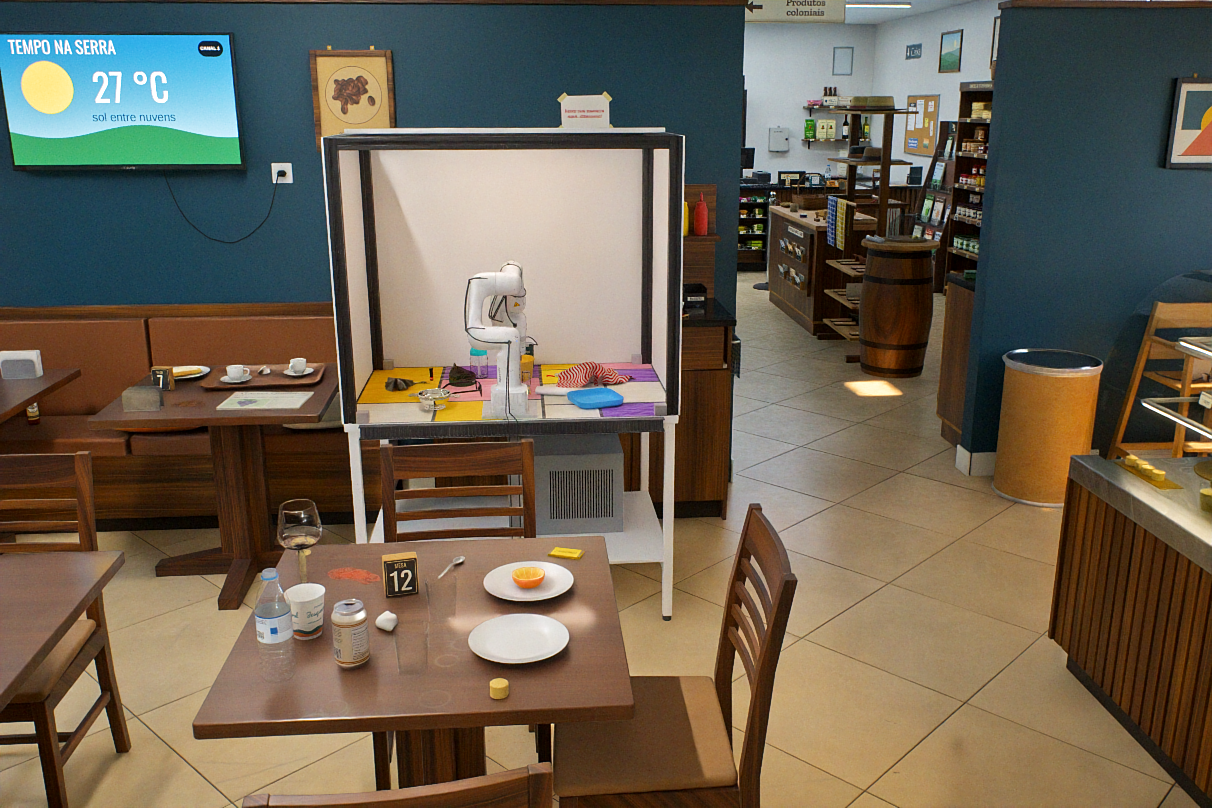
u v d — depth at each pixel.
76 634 2.750
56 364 4.656
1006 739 3.083
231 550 4.153
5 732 3.124
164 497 4.518
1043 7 4.683
